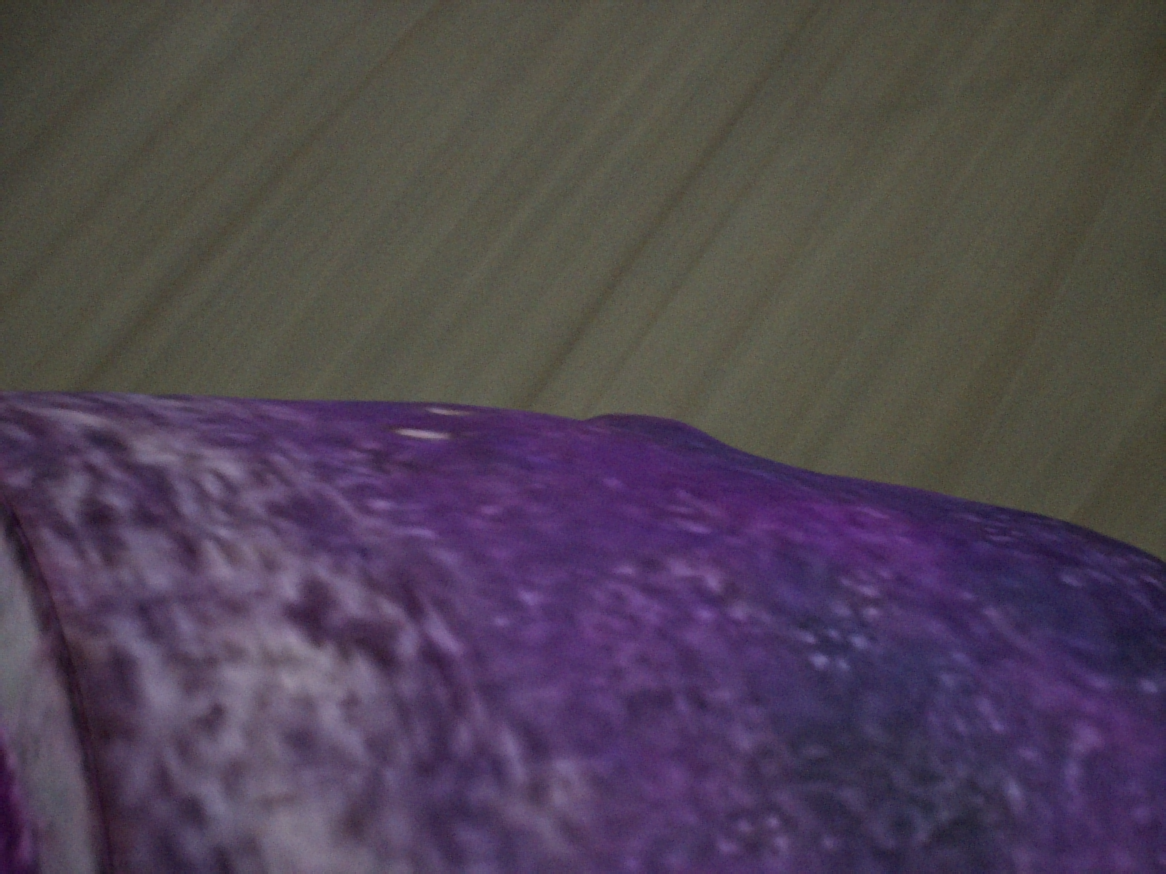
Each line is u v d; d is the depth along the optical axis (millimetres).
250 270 355
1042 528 108
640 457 100
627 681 87
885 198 367
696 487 98
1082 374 358
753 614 91
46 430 91
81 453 89
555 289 358
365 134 365
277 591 85
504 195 363
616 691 86
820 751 88
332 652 83
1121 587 104
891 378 356
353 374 350
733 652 89
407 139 366
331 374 350
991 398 356
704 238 363
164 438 92
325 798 80
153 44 369
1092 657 98
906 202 367
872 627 93
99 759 78
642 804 84
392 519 90
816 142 370
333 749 81
